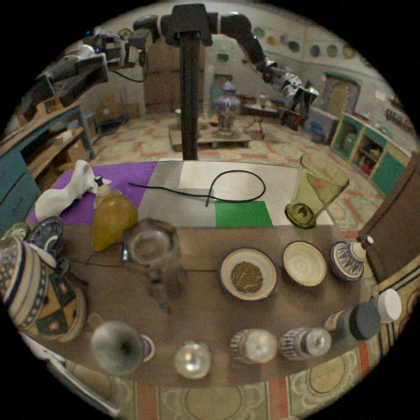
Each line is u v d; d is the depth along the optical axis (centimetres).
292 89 34.6
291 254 25.1
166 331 17.8
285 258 23.2
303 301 20.6
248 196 35.9
